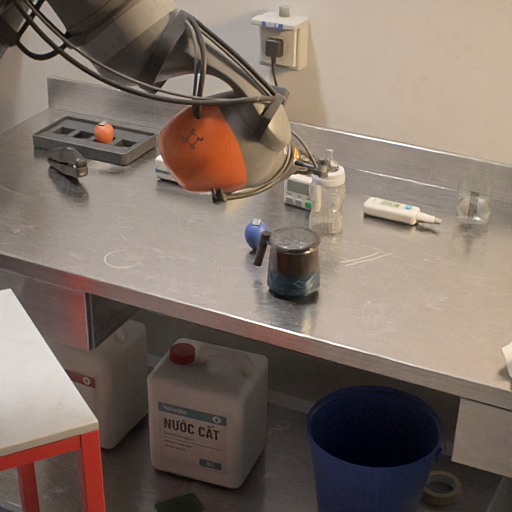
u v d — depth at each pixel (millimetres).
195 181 1413
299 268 1854
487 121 2279
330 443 2402
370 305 1874
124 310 2116
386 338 1783
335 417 2387
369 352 1746
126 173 2337
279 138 1417
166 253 2025
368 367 1755
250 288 1918
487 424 1705
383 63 2327
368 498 2204
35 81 2773
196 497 2388
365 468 2148
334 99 2418
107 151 2368
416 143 2376
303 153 1648
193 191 1438
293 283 1865
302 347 1797
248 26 2432
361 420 2415
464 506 2419
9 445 1529
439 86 2293
